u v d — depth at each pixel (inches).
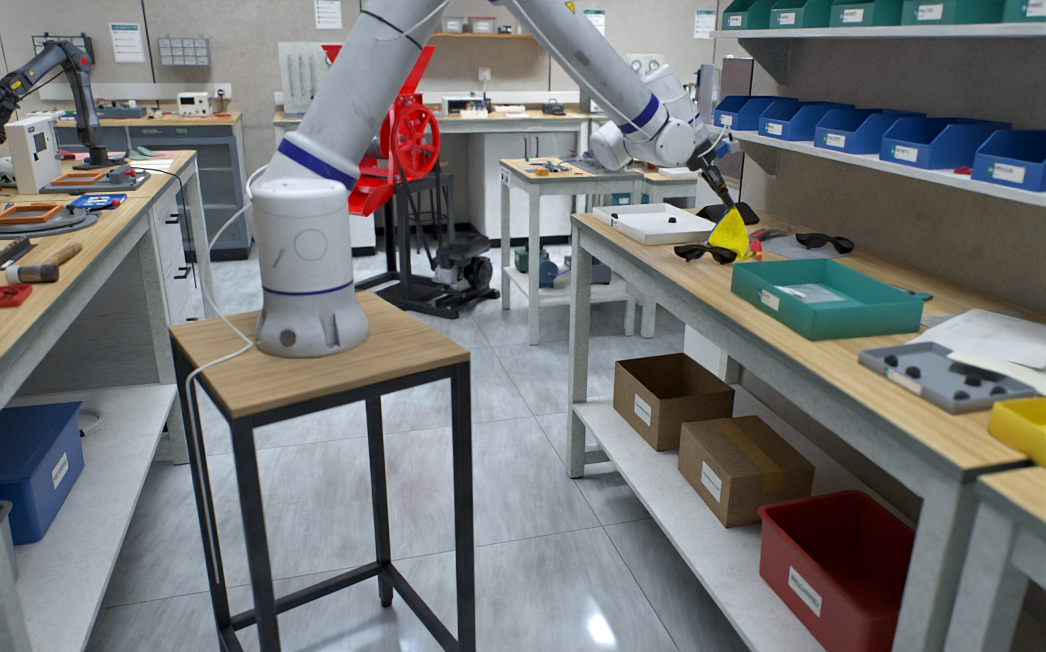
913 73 69.15
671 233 77.11
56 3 185.60
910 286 64.87
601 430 90.06
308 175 56.24
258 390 47.72
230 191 209.77
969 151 58.48
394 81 57.49
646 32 228.25
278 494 96.41
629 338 149.27
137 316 104.85
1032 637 59.22
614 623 75.68
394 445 108.48
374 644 72.65
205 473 62.19
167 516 91.69
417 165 154.53
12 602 45.25
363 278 184.73
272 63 203.03
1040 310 58.90
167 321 96.54
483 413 118.20
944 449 38.46
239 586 80.12
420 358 52.88
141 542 86.91
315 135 56.48
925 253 69.62
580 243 89.52
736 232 73.23
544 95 223.80
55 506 70.98
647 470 81.72
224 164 195.58
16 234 72.88
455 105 201.44
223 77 200.90
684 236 77.69
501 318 159.14
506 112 214.44
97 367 105.60
